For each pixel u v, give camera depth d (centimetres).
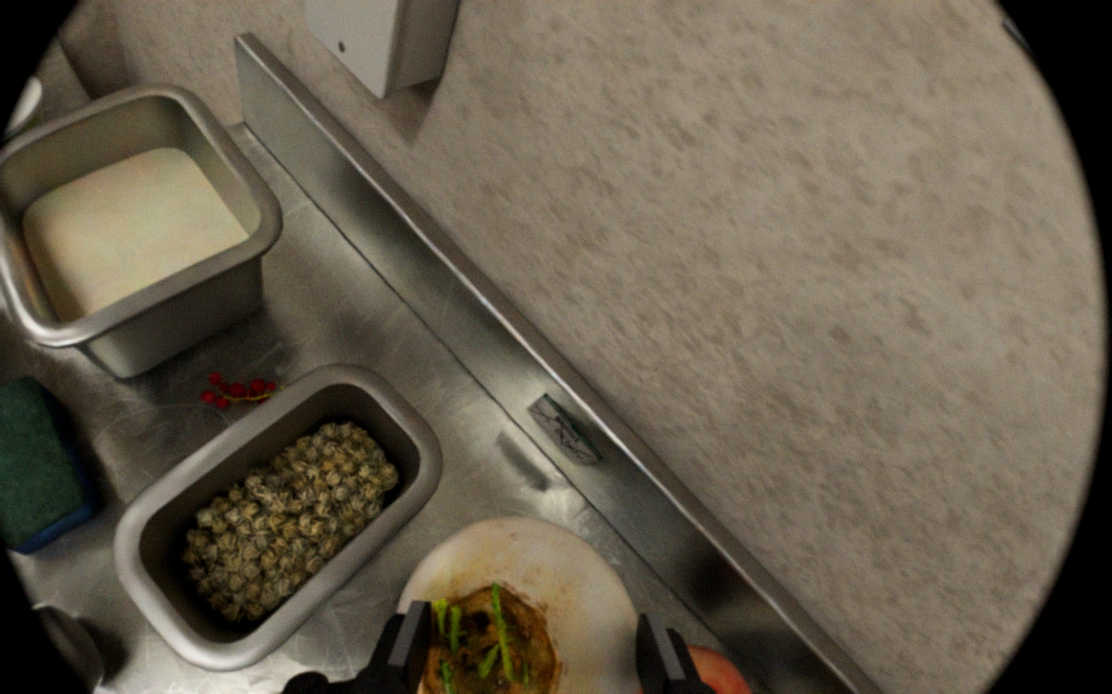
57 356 30.0
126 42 67.5
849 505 25.1
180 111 31.6
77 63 66.1
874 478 23.2
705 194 21.5
